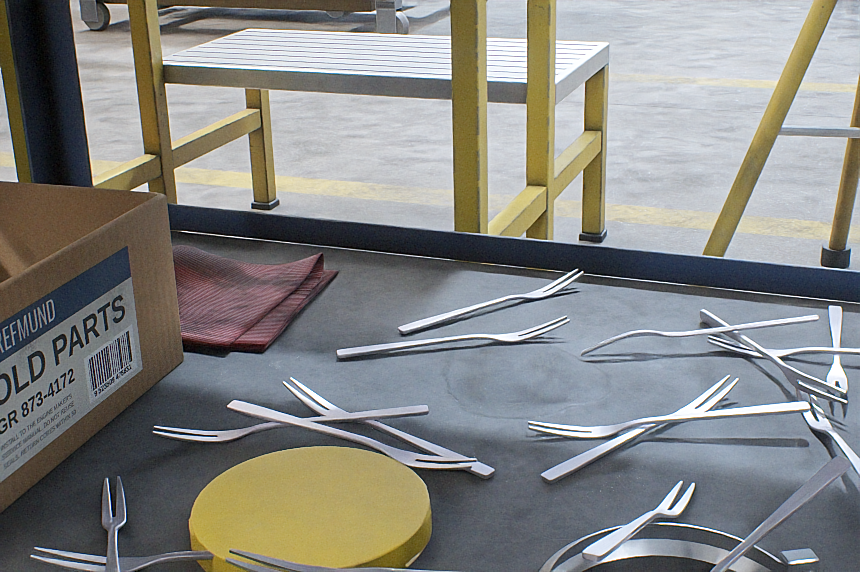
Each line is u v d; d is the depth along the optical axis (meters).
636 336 0.825
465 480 0.670
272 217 1.053
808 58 1.088
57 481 0.680
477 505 0.645
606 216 1.635
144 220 0.762
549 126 1.250
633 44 2.845
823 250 1.432
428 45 1.484
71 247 0.691
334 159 1.946
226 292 0.932
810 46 1.085
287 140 2.070
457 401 0.761
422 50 1.453
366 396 0.771
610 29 3.051
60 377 0.689
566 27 3.096
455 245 0.998
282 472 0.652
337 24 3.235
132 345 0.761
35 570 0.599
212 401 0.770
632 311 0.891
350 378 0.796
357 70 1.347
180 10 3.553
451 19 1.010
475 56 1.013
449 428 0.728
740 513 0.632
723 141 1.990
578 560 0.589
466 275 0.970
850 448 0.693
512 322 0.878
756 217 1.615
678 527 0.596
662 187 1.755
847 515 0.627
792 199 1.686
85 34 3.185
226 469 0.688
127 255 0.746
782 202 1.678
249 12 3.481
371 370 0.807
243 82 1.388
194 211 1.080
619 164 1.876
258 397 0.773
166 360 0.805
